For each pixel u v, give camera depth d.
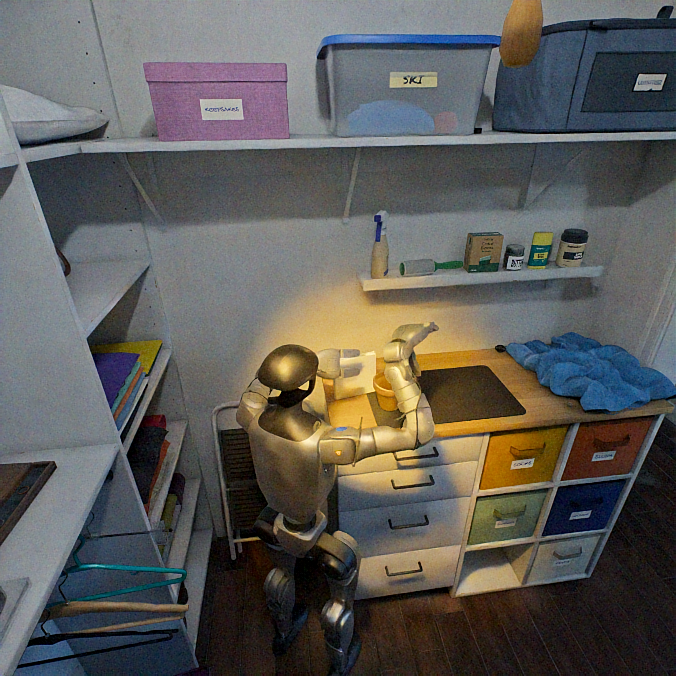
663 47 0.932
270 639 1.581
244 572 1.815
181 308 1.409
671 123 1.028
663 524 2.000
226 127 0.928
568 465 1.410
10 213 0.712
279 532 1.153
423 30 1.127
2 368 0.843
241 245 1.336
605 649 1.537
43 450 0.949
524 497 1.467
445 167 1.287
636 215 1.423
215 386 1.573
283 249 1.360
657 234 1.349
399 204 1.341
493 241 1.358
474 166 1.297
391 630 1.603
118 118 1.119
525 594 1.717
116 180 1.182
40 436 0.931
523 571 1.692
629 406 1.318
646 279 1.402
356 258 1.408
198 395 1.582
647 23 0.902
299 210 1.308
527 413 1.294
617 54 0.923
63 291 0.786
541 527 1.548
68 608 0.831
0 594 0.633
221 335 1.476
